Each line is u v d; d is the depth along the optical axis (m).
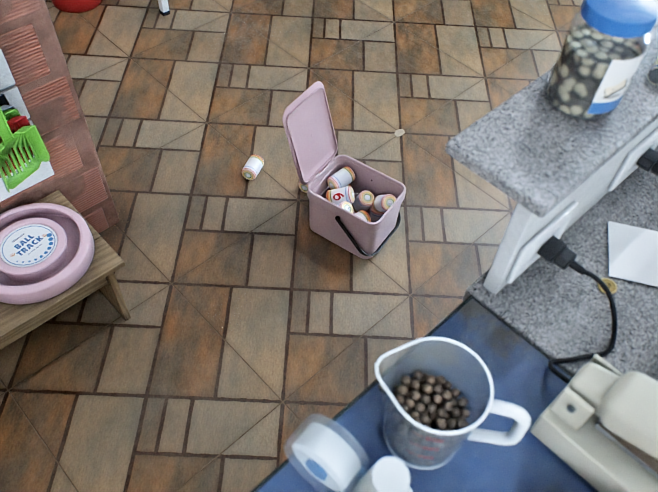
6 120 1.390
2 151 1.322
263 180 2.174
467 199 2.163
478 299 0.808
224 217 2.064
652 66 0.787
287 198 2.128
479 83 2.557
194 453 1.589
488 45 2.720
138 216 2.050
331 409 1.676
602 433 0.651
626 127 0.736
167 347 1.766
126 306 1.769
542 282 0.827
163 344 1.771
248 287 1.901
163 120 2.336
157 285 1.891
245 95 2.445
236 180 2.168
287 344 1.789
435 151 2.302
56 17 2.697
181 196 2.112
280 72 2.542
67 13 2.719
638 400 0.587
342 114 2.403
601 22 0.655
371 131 2.352
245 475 1.561
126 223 2.030
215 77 2.503
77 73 2.477
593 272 0.841
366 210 2.029
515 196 0.674
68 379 1.695
